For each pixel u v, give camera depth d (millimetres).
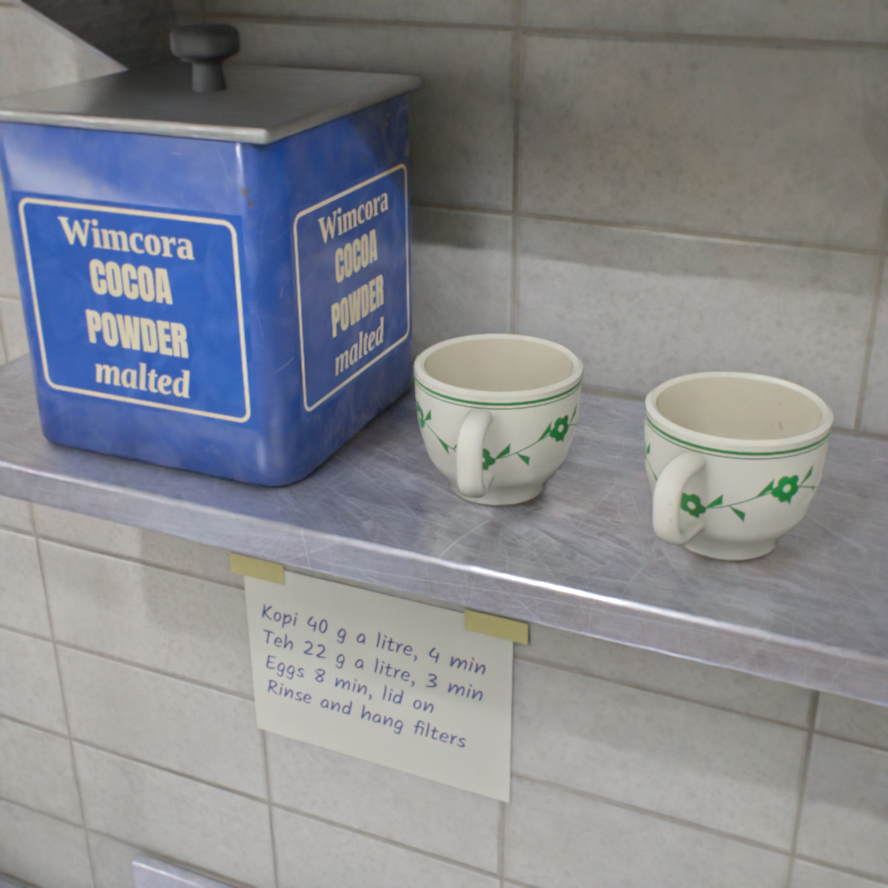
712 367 685
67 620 999
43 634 1019
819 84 604
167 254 574
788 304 653
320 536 569
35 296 616
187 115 556
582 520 578
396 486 610
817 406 539
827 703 738
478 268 720
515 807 876
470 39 668
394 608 848
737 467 506
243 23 721
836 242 630
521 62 661
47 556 978
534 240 699
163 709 993
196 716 980
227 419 598
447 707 864
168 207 563
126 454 635
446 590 550
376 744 907
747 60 613
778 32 602
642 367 702
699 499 520
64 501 630
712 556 544
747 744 774
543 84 661
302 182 564
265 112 562
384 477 619
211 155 543
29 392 723
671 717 790
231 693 952
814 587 523
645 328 692
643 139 651
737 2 605
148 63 716
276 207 551
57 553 972
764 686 752
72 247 594
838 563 541
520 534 566
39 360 632
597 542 559
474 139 690
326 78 652
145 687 992
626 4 627
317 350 604
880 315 636
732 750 780
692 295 673
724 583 526
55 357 627
